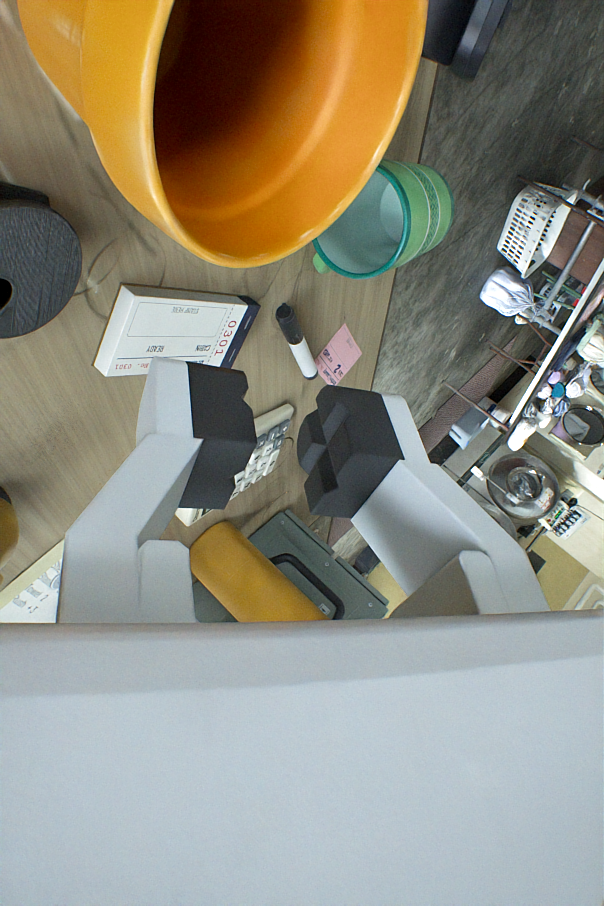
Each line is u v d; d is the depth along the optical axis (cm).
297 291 52.5
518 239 385.6
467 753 5.3
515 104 261.4
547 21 232.6
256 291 47.7
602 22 272.7
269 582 68.8
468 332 457.2
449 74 206.2
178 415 7.8
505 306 404.0
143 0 14.1
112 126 16.8
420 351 395.7
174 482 7.1
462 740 5.4
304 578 82.5
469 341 477.5
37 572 49.5
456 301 384.6
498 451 670.9
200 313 41.5
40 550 48.2
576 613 7.3
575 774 5.6
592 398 723.3
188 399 8.1
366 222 50.7
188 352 43.5
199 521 69.3
